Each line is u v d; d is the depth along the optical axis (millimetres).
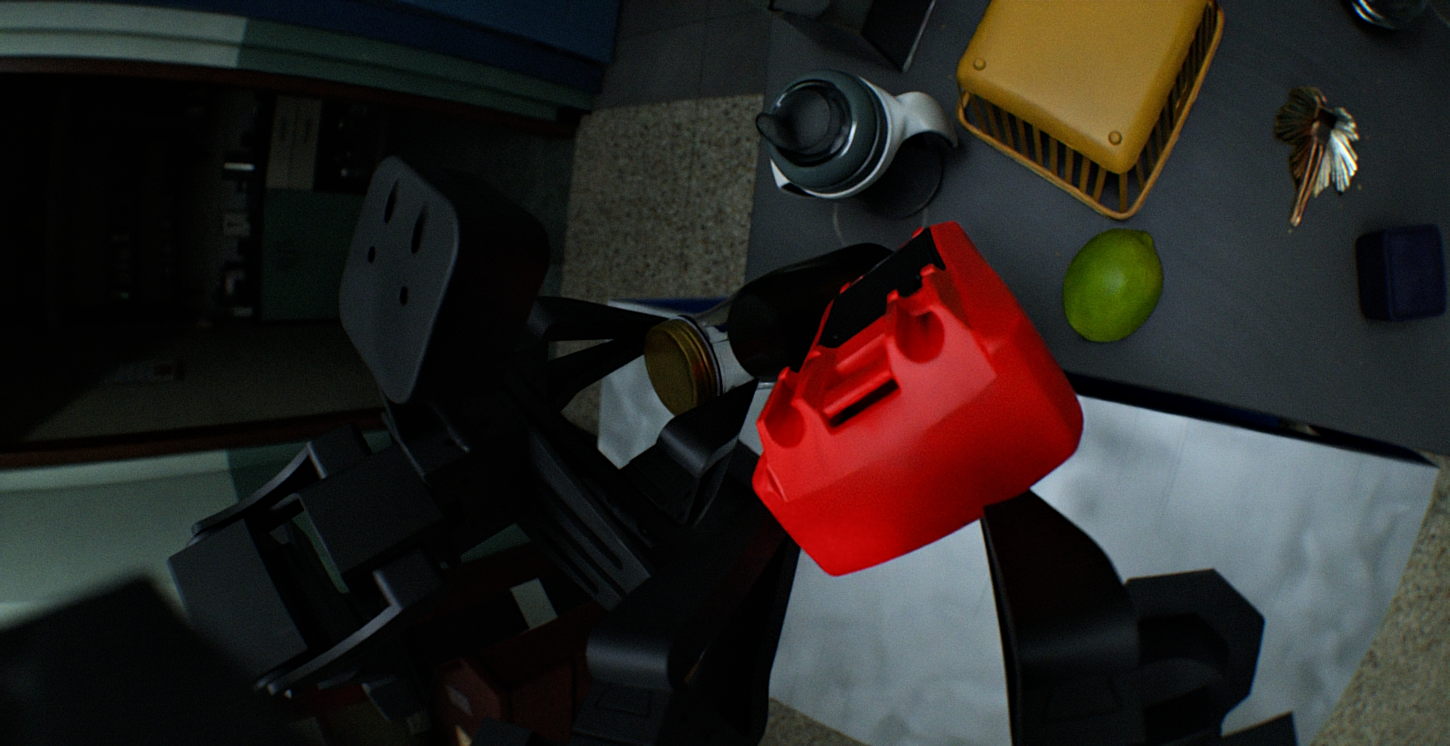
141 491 928
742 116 1463
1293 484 273
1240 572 298
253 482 1151
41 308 1765
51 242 1717
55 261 1766
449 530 158
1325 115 169
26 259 1792
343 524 125
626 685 96
